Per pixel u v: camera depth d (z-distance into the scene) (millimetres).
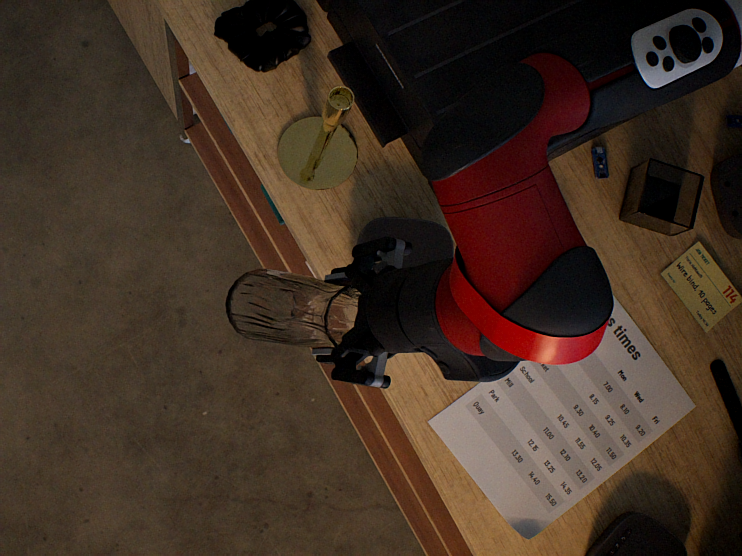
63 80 2518
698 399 1502
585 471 1493
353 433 2444
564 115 840
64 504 2433
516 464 1495
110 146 2504
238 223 2356
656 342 1510
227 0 1557
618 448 1496
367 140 1538
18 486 2437
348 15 1430
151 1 1749
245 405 2451
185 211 2490
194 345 2463
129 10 2118
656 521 1456
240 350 2461
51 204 2493
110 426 2448
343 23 1478
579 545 1485
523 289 826
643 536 1454
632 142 1536
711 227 1524
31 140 2506
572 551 1484
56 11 2534
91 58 2523
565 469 1494
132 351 2463
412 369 1509
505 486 1492
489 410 1502
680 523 1486
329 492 2432
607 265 1520
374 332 1009
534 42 1353
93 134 2507
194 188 2494
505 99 824
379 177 1533
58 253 2483
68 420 2450
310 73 1547
